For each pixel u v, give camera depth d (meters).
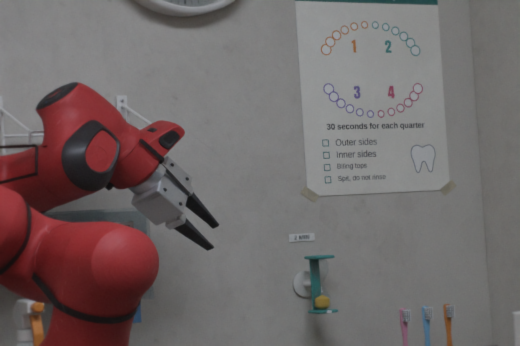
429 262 2.646
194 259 2.406
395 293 2.604
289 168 2.509
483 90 2.701
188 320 2.394
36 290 1.818
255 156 2.476
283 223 2.496
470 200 2.701
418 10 2.665
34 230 1.816
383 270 2.594
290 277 2.497
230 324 2.433
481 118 2.709
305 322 2.507
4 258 1.742
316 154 2.536
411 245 2.628
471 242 2.697
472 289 2.691
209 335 2.412
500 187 2.672
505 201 2.662
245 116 2.471
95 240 1.737
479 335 2.693
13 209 1.731
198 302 2.405
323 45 2.556
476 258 2.700
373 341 2.575
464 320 2.678
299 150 2.521
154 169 2.132
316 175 2.533
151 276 1.759
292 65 2.524
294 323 2.495
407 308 2.616
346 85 2.576
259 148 2.481
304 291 2.501
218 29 2.455
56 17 2.309
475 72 2.718
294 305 2.498
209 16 2.448
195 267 2.406
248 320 2.451
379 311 2.585
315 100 2.541
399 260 2.613
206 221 2.242
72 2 2.324
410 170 2.635
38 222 1.823
